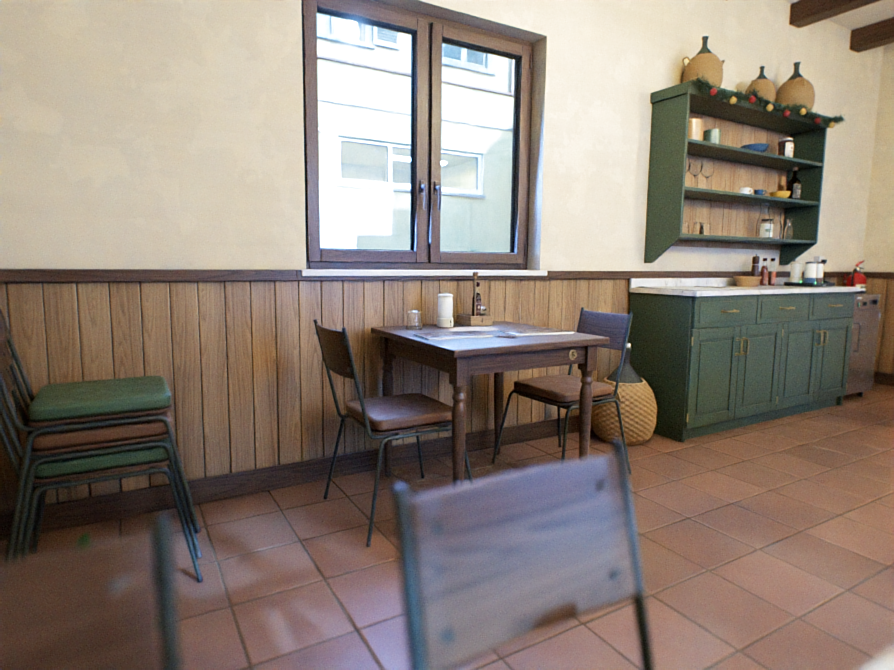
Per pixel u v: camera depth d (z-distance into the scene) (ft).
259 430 8.396
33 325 6.871
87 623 1.594
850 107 15.776
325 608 5.639
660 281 12.334
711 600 5.836
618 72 11.248
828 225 15.854
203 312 7.829
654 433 11.627
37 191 6.750
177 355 7.721
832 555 6.779
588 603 2.314
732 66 13.006
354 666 4.831
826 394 13.542
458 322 9.558
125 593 1.639
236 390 8.166
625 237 11.842
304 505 8.026
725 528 7.442
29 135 6.655
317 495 8.359
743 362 11.666
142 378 6.681
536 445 10.776
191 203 7.606
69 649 1.570
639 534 7.265
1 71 6.464
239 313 8.073
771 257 14.614
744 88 13.313
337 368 7.139
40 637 1.545
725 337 11.305
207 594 5.849
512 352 7.339
